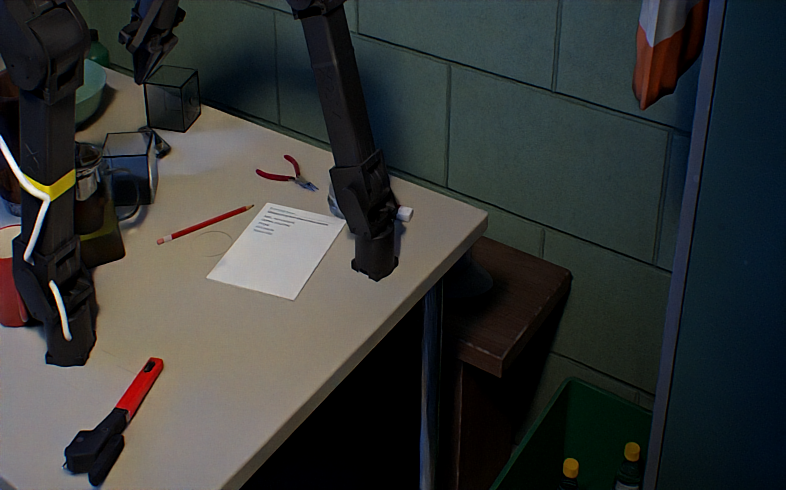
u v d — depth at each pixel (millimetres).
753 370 1340
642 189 1889
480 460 2094
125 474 1120
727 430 1396
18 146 1514
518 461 1915
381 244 1414
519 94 1979
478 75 2022
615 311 2018
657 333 1977
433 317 1627
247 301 1390
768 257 1274
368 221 1389
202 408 1210
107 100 1923
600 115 1888
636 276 1961
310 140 2367
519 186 2054
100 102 1807
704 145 1275
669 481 1485
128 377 1256
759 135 1227
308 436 2324
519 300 1934
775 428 1350
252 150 1758
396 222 1563
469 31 1999
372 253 1418
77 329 1258
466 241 1536
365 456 2272
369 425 2356
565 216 2012
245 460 1140
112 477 1116
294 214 1575
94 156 1433
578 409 2111
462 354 1843
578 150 1943
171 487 1105
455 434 1968
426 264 1468
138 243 1510
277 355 1294
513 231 2102
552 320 2121
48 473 1121
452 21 2015
